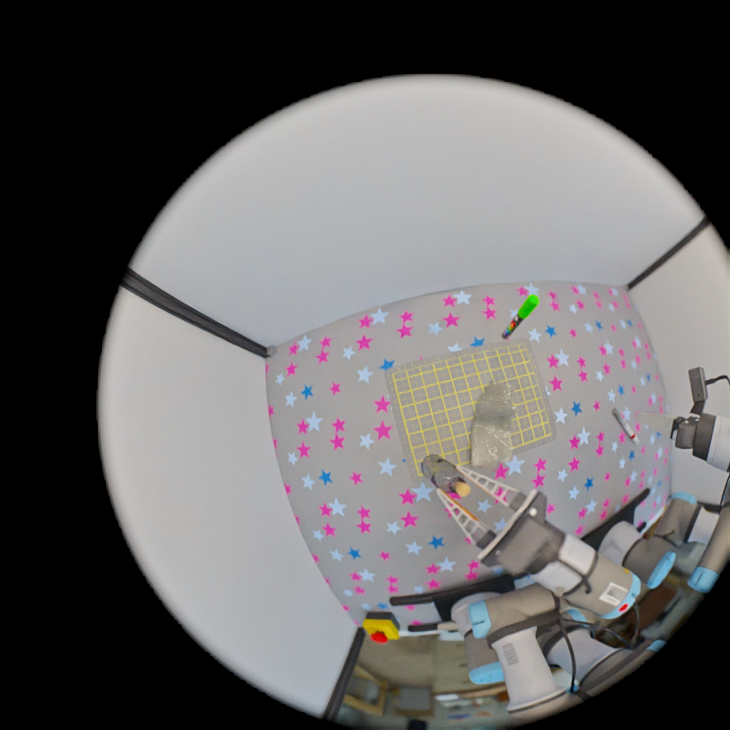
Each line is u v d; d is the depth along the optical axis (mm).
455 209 192
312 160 66
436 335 387
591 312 399
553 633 138
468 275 358
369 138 62
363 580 335
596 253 278
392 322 390
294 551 294
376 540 347
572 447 365
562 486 357
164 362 104
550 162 90
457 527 351
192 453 149
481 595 299
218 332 217
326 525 349
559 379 380
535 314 394
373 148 78
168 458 99
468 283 386
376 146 76
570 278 392
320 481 358
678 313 241
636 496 349
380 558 342
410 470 359
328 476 360
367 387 377
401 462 363
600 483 356
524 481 359
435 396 372
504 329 389
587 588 85
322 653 147
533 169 110
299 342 387
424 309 393
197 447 162
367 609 323
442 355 380
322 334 389
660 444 363
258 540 219
